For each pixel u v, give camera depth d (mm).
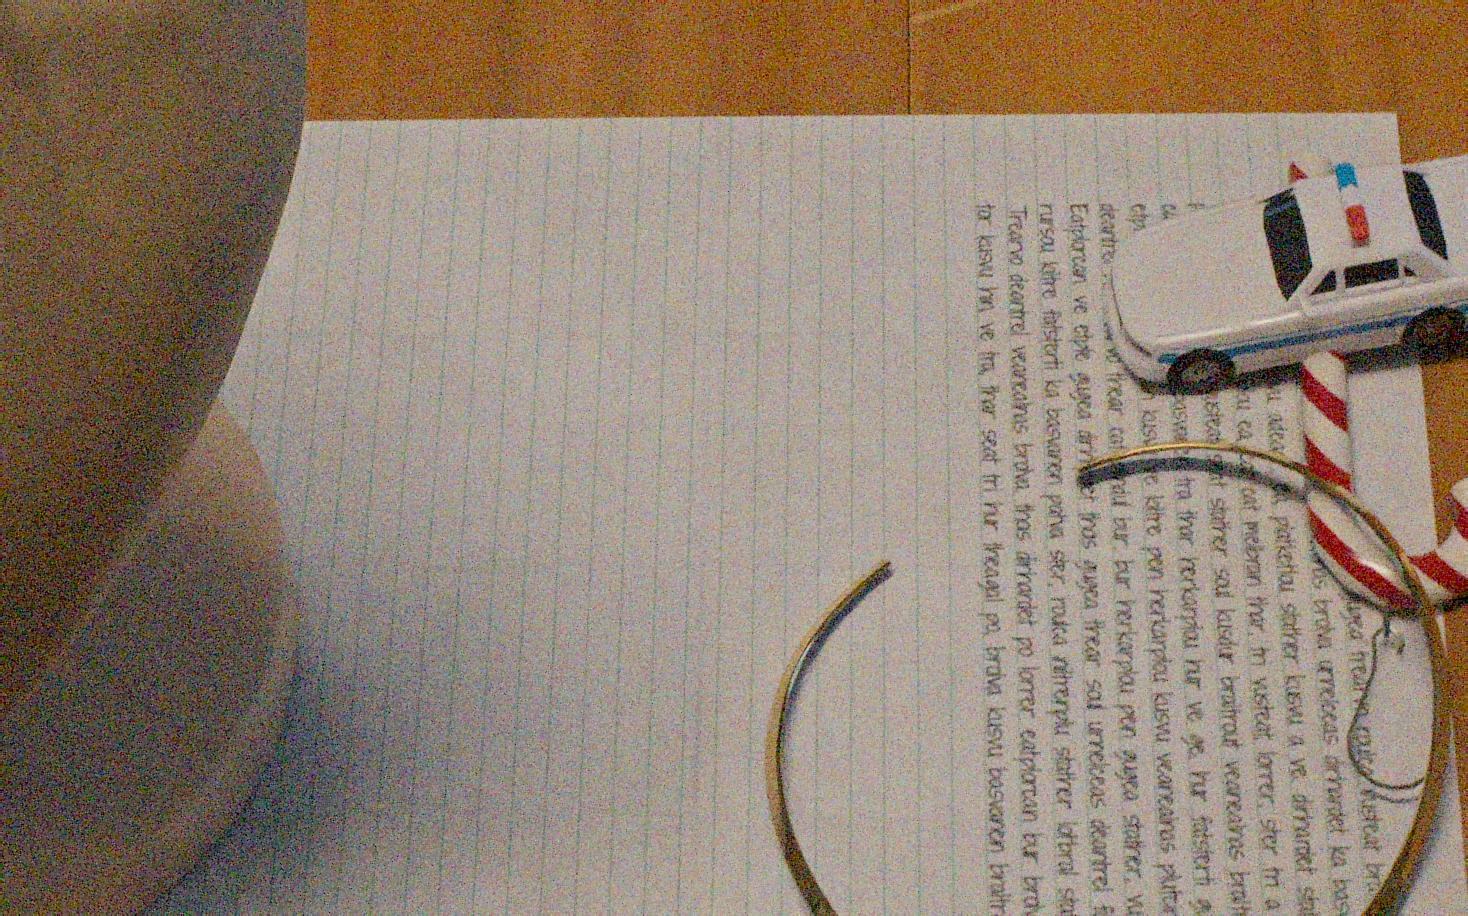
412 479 784
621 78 838
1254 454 766
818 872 732
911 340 797
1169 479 776
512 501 780
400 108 836
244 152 575
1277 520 770
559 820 741
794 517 775
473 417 792
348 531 778
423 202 822
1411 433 780
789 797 741
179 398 604
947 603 763
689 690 755
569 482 782
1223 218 788
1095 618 760
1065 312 799
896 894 729
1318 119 824
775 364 796
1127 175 818
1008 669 754
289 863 738
